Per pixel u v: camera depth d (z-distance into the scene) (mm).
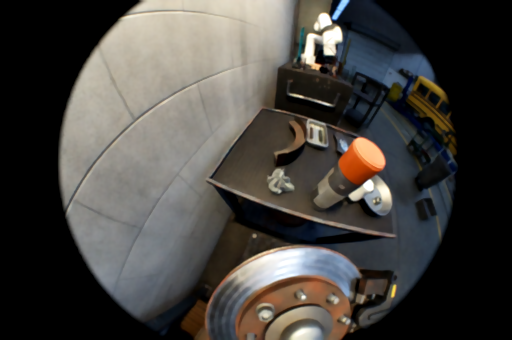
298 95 634
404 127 2567
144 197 213
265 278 152
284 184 286
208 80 301
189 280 477
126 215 162
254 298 124
